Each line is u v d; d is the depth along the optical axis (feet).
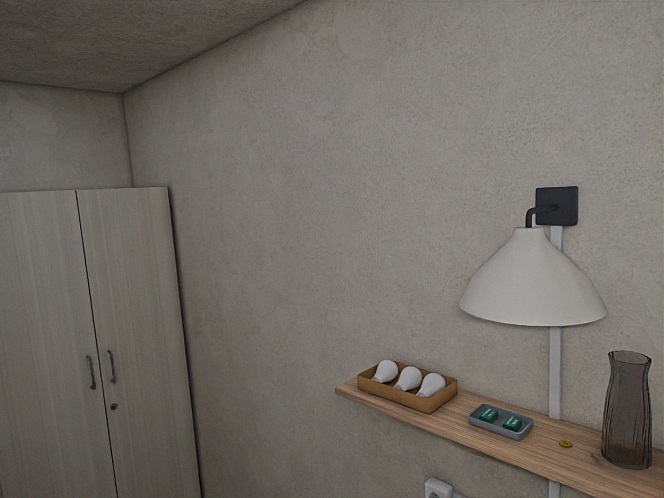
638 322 2.850
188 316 7.291
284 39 4.781
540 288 2.455
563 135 3.003
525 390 3.439
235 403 6.608
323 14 4.346
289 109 4.880
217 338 6.716
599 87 2.820
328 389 5.076
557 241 3.089
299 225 5.033
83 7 4.327
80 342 6.255
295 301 5.275
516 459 2.863
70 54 5.665
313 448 5.427
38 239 5.828
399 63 3.821
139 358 6.864
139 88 7.383
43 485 6.027
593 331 3.042
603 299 2.972
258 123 5.296
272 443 6.053
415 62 3.711
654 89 2.628
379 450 4.640
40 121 7.051
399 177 3.985
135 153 7.852
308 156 4.773
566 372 3.205
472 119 3.434
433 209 3.786
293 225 5.106
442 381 3.645
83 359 6.295
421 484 4.304
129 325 6.728
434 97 3.634
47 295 5.936
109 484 6.647
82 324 6.261
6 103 6.730
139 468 6.959
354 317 4.625
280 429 5.871
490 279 2.641
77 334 6.222
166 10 4.504
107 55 5.785
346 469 5.050
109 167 7.820
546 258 2.563
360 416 4.769
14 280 5.667
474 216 3.533
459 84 3.468
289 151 4.977
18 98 6.832
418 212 3.896
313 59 4.523
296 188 4.981
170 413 7.278
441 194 3.712
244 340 6.189
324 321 4.962
